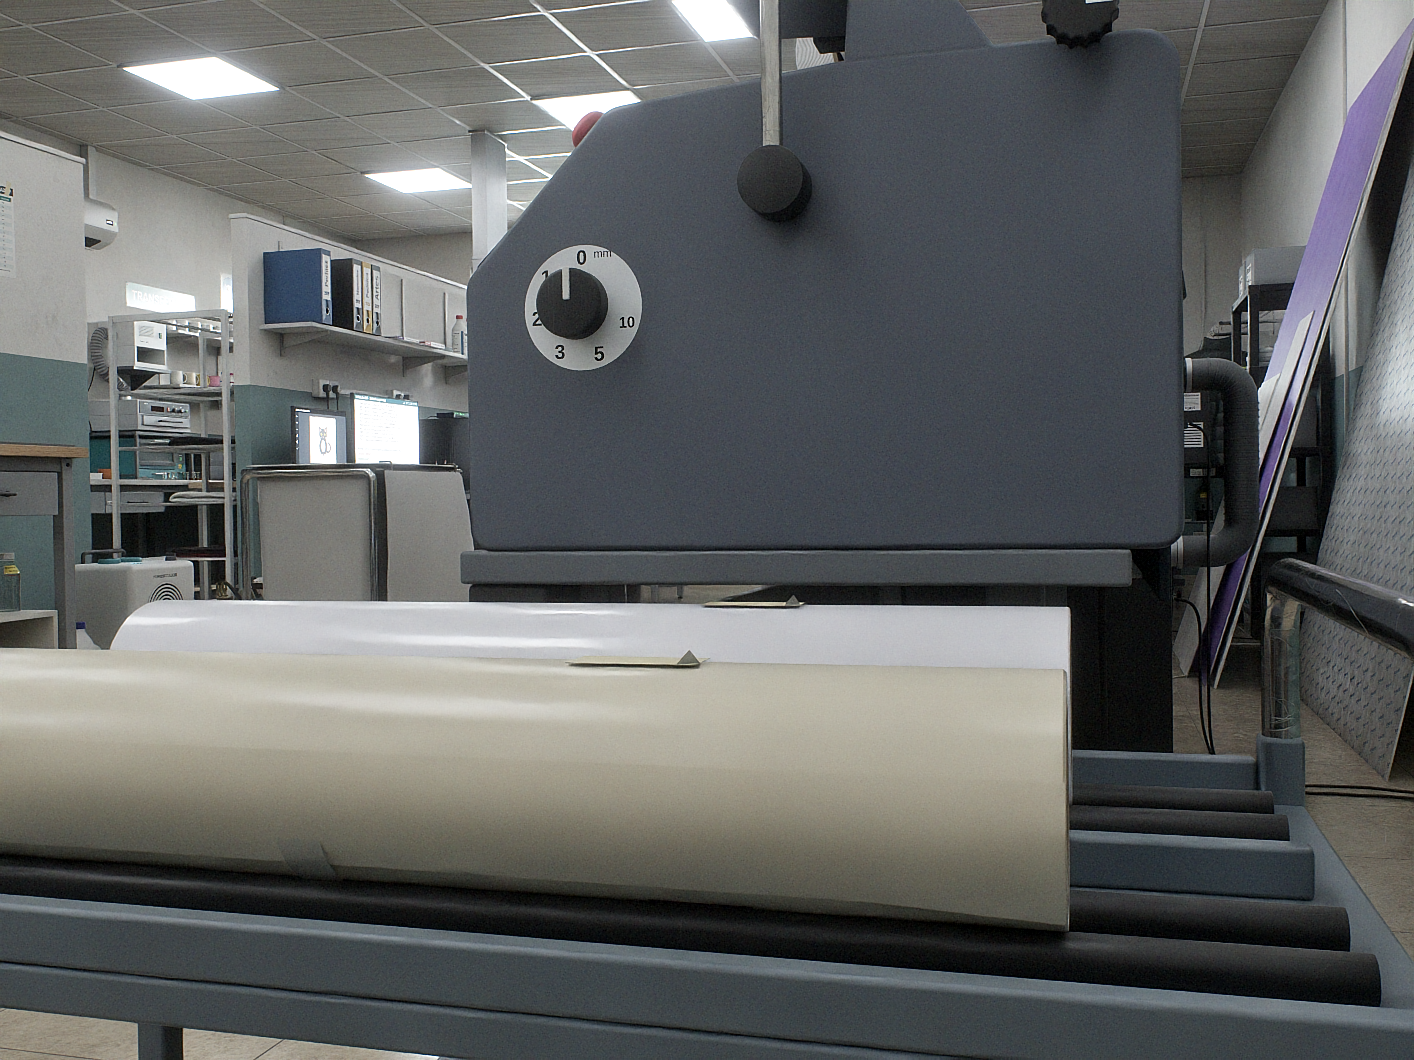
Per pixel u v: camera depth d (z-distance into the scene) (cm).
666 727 53.8
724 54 679.5
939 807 49.8
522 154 870.5
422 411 706.4
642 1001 47.4
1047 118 104.6
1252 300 617.4
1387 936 55.8
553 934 56.0
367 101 749.7
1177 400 102.5
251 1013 51.9
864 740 51.5
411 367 684.7
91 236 818.8
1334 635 407.1
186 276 931.2
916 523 108.1
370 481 370.1
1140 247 102.9
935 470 107.6
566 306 112.1
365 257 651.6
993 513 106.4
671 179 113.2
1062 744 49.5
